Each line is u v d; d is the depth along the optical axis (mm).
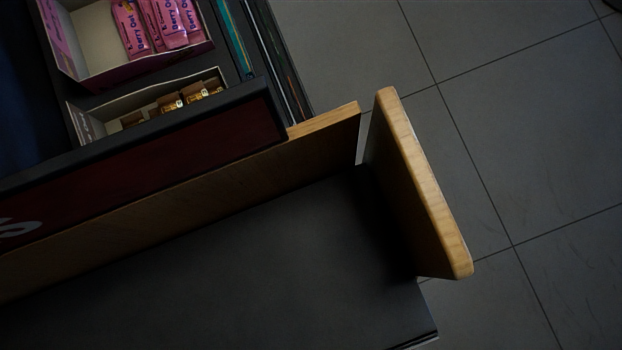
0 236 385
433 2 1872
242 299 640
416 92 1821
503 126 1780
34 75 668
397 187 511
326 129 445
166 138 324
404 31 1862
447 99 1809
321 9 1899
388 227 642
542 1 1844
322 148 507
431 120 1801
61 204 369
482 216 1735
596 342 1646
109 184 367
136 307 648
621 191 1717
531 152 1759
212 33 702
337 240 644
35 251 464
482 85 1809
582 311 1664
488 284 1697
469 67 1823
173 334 639
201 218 611
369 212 647
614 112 1762
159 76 697
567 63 1801
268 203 658
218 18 698
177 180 422
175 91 685
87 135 614
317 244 645
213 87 679
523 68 1809
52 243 460
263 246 649
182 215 555
